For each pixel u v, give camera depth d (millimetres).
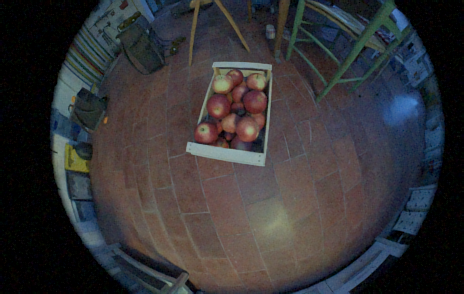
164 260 347
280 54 703
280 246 402
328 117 567
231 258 388
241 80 448
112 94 762
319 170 498
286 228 431
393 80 684
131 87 729
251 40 760
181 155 546
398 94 619
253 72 467
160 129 590
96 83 792
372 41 179
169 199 484
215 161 533
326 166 500
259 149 532
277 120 573
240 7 1046
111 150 572
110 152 567
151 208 464
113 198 458
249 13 742
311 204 456
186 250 395
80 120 348
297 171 504
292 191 481
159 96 657
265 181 501
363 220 374
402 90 647
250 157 321
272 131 559
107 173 517
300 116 574
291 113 580
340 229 389
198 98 628
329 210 436
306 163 511
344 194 450
